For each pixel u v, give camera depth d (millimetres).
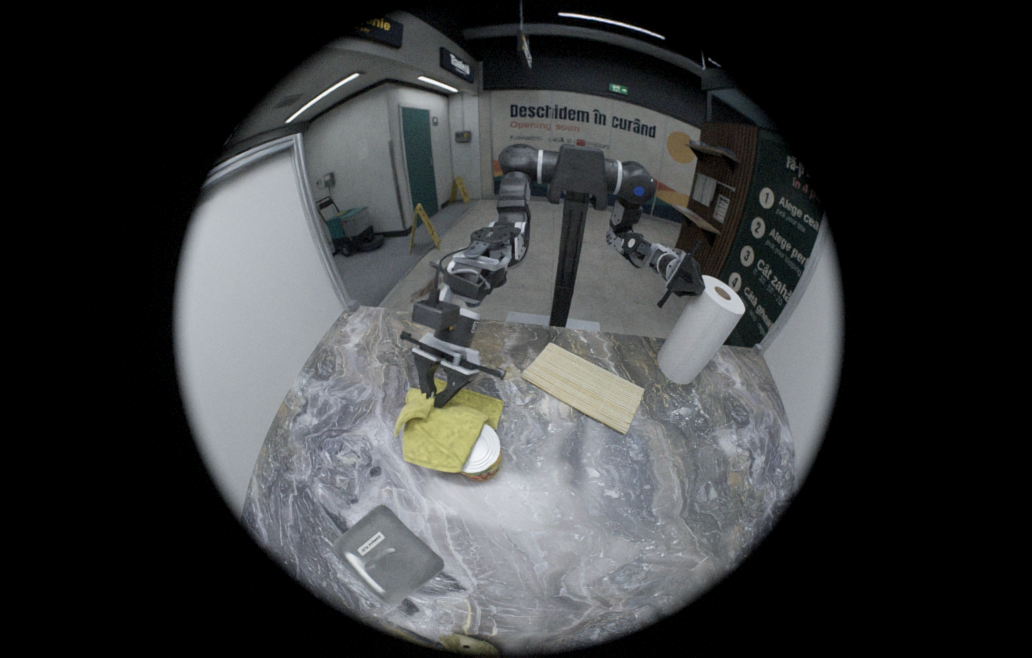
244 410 252
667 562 168
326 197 2453
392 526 246
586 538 243
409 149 2537
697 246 351
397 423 278
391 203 2771
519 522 273
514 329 582
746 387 401
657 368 482
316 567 127
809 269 225
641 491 289
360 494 280
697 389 427
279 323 387
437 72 1534
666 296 424
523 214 496
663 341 544
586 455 355
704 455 308
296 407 384
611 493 297
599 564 201
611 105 2585
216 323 191
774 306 881
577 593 163
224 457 145
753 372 431
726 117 1692
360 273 2410
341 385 447
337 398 421
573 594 163
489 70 2415
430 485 315
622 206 541
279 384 382
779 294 822
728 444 308
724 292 336
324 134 1874
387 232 3108
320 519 216
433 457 267
